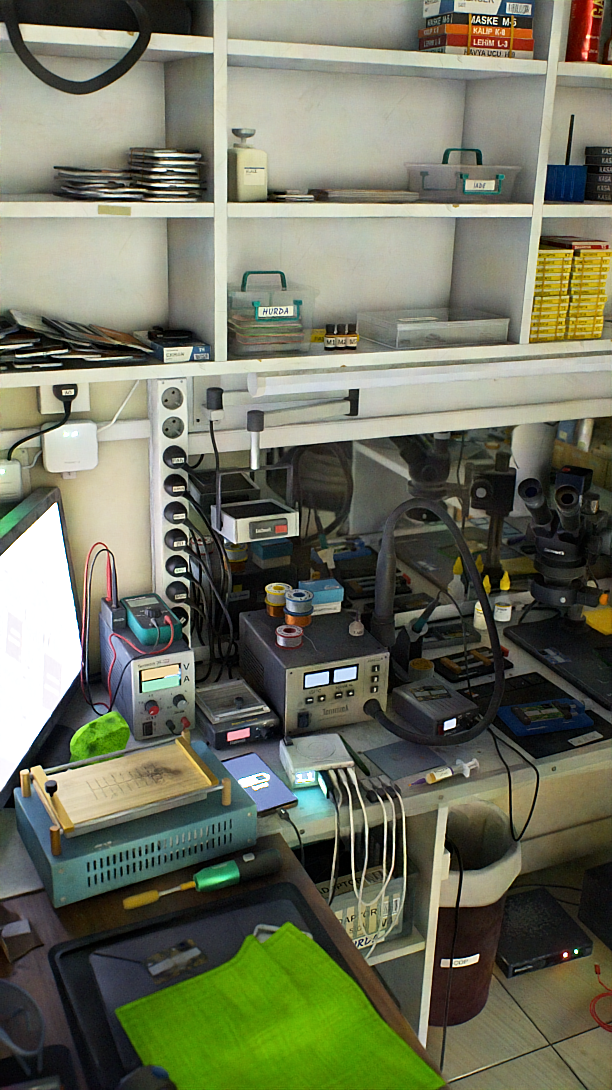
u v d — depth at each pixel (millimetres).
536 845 2575
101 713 1806
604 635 2116
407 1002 1843
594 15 1643
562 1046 2097
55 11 1337
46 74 1320
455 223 1901
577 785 2575
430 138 1826
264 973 1195
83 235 1643
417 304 1927
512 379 2064
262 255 1774
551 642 2079
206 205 1474
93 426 1715
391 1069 1117
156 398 1744
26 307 1646
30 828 1393
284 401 1818
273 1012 1153
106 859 1347
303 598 1822
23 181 1581
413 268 1899
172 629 1704
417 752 1712
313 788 1613
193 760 1478
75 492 1789
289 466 1810
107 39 1347
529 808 2532
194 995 1181
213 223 1490
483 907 2020
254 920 1299
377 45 1731
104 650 1826
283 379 1635
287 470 1828
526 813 2534
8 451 1708
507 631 2121
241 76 1659
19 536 1568
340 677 1734
